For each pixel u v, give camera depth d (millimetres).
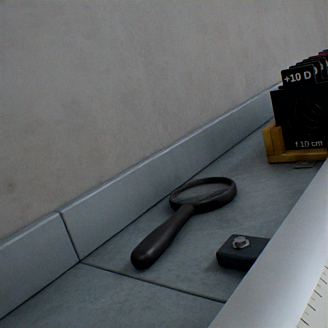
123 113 435
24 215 333
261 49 756
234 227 326
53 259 325
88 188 391
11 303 291
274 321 147
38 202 344
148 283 279
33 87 343
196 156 508
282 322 145
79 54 386
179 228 342
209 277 263
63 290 305
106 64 416
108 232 377
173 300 249
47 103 354
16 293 295
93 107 399
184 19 540
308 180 378
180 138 503
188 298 247
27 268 304
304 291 159
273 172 430
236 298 169
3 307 285
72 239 342
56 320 264
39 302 296
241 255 255
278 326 143
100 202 369
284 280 171
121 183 393
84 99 390
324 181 265
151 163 432
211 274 266
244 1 703
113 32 426
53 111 359
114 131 423
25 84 336
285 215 320
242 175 451
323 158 414
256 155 514
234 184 395
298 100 422
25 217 333
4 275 288
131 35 449
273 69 803
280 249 197
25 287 302
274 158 456
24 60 335
